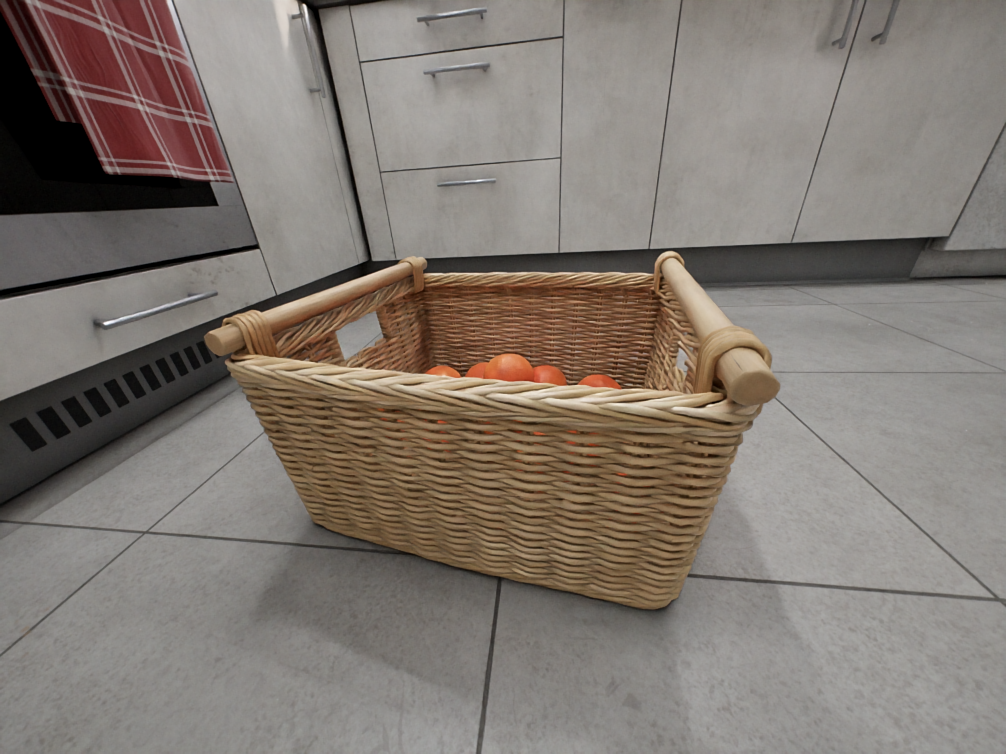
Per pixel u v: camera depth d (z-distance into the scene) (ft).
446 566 1.218
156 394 2.241
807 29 3.027
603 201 3.822
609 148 3.595
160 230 2.066
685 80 3.279
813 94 3.214
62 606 1.171
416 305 2.135
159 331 2.063
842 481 1.450
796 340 2.718
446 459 0.991
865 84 3.141
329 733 0.850
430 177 3.924
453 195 3.980
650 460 0.781
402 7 3.289
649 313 1.817
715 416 0.683
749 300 3.681
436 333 2.241
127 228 1.903
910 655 0.919
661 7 3.076
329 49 3.504
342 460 1.116
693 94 3.318
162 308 1.948
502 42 3.316
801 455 1.598
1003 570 1.096
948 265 3.927
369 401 0.907
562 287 1.919
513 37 3.290
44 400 1.741
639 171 3.654
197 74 2.280
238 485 1.640
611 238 3.982
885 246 3.870
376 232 4.277
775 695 0.864
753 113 3.328
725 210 3.720
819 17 2.986
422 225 4.172
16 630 1.110
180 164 1.971
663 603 1.026
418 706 0.885
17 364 1.510
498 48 3.340
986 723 0.799
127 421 2.087
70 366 1.678
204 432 2.057
